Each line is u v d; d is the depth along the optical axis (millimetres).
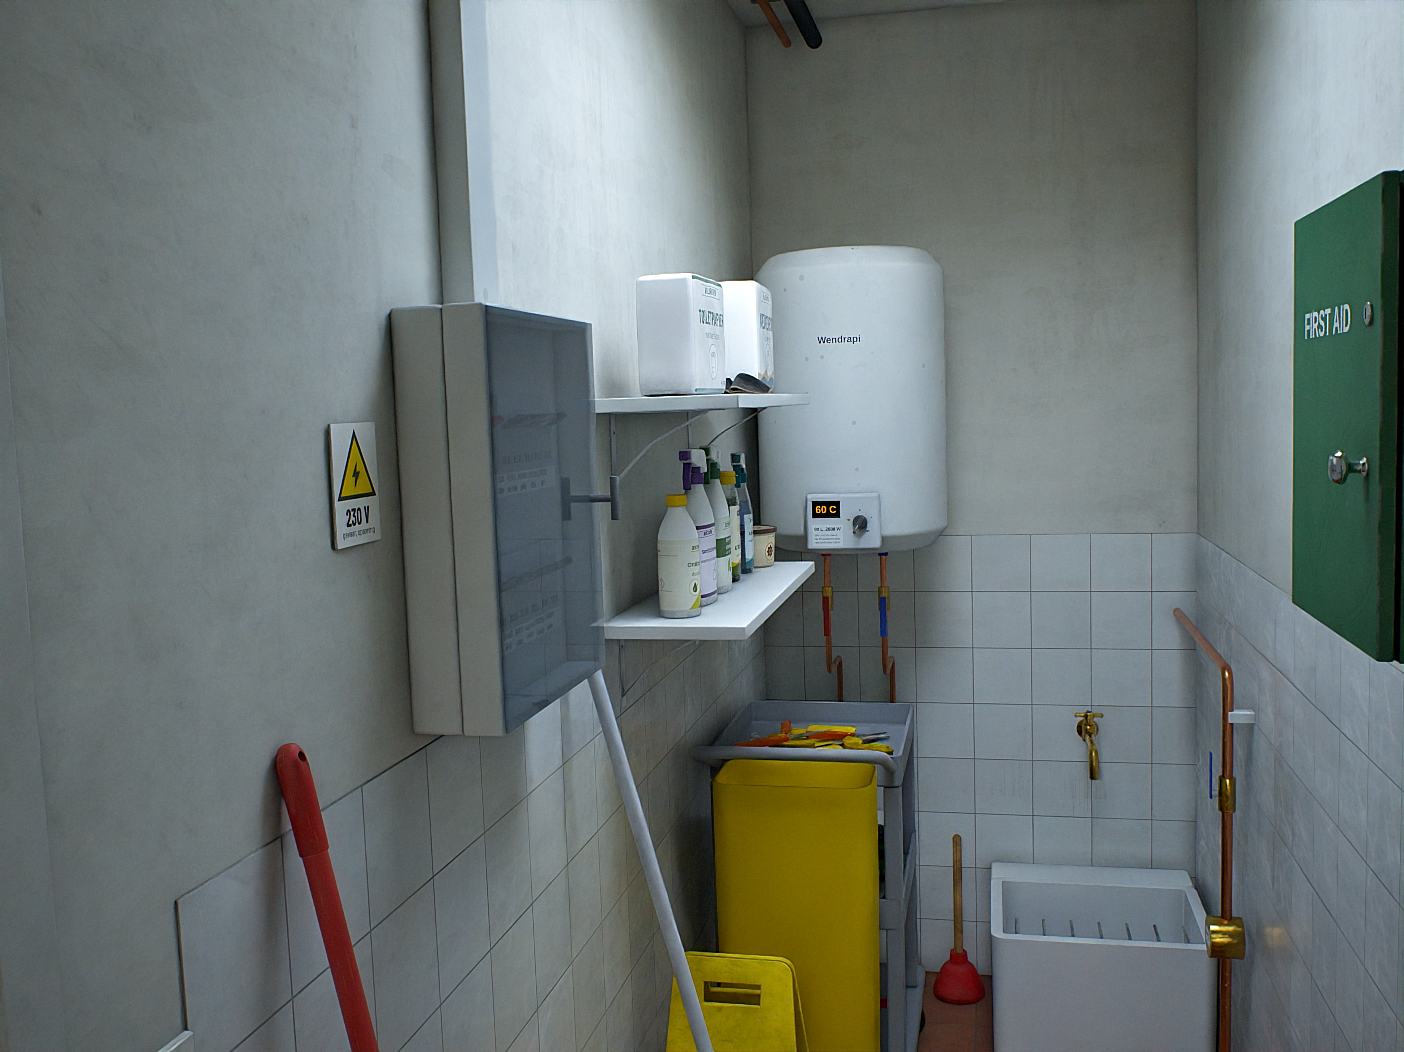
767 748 2407
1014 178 3257
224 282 1061
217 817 1042
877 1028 2537
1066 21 3193
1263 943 2470
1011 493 3333
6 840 806
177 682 993
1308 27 2034
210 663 1036
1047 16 3202
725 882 2493
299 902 1159
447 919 1470
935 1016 3246
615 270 2173
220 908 1040
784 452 3022
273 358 1133
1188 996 2863
